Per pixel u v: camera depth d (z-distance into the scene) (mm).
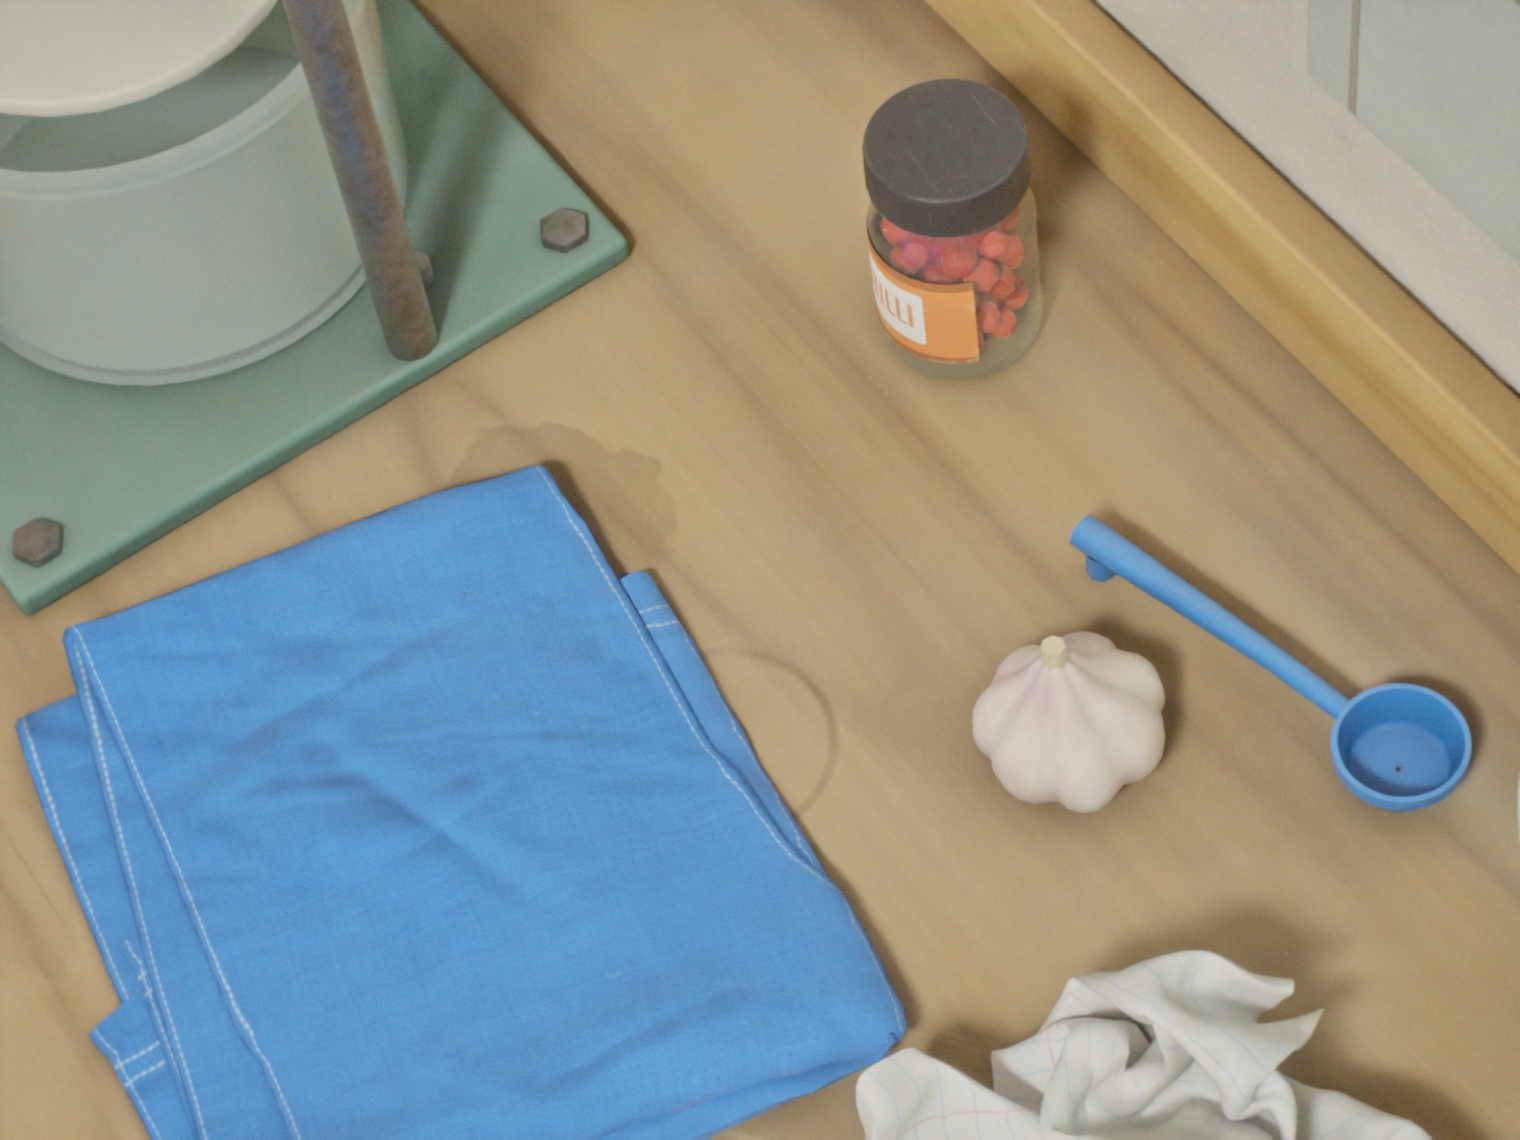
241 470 1094
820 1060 952
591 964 973
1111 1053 912
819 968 965
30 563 1081
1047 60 1123
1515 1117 939
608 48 1188
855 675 1039
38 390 1120
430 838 1002
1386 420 1052
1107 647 1004
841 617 1051
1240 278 1087
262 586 1057
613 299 1128
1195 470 1067
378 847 1003
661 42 1187
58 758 1044
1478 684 1015
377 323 1120
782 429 1092
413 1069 959
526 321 1127
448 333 1114
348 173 1038
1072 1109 908
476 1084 950
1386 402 1046
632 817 1002
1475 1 909
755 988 960
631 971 969
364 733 1030
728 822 1003
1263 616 1035
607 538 1076
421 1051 963
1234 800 1002
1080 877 994
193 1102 974
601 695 1030
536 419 1104
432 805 1008
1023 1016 972
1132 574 1029
